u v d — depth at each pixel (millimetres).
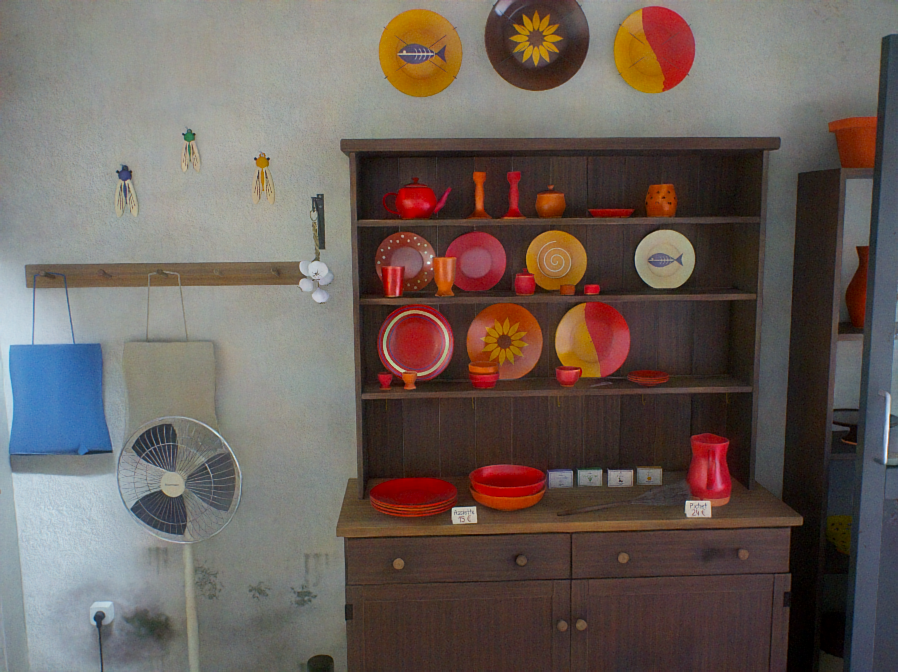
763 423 3079
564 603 2627
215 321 2935
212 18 2791
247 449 3005
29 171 2835
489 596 2613
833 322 2722
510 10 2814
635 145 2642
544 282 2911
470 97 2866
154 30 2789
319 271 2651
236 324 2940
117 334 2926
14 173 2833
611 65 2872
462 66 2850
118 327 2923
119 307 2913
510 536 2587
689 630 2666
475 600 2619
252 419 2991
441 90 2830
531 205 2910
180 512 2695
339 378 2984
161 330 2931
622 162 2904
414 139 2611
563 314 2970
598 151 2690
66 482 2993
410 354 2943
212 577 3067
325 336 2960
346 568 2600
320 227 2859
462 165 2880
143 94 2816
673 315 2989
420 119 2869
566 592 2622
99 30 2781
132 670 3105
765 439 3088
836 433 3047
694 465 2720
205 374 2896
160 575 3057
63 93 2804
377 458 3014
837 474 3120
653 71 2870
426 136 2878
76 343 2883
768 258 2992
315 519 3054
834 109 2928
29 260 2877
